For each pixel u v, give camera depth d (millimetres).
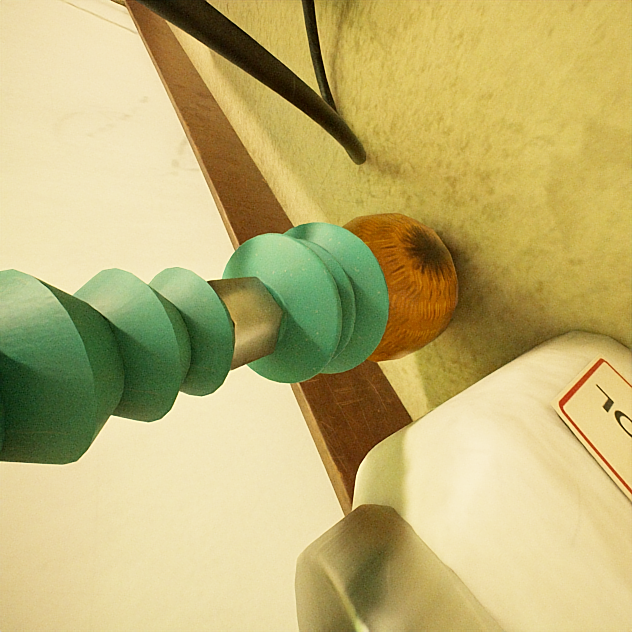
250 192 236
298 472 121
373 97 133
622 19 67
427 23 105
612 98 69
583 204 76
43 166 187
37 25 324
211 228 207
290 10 180
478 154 97
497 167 92
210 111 322
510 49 85
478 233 101
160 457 108
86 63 310
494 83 89
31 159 187
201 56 372
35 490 93
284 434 130
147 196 204
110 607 84
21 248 144
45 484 94
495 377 57
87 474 99
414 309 80
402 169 126
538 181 83
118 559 89
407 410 149
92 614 82
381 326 53
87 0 451
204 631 86
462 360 115
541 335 89
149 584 88
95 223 171
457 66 98
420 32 108
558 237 81
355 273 51
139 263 163
